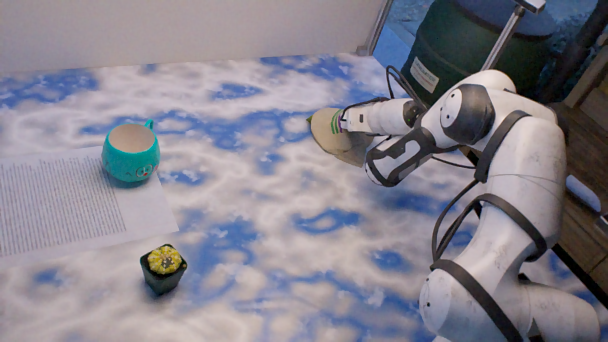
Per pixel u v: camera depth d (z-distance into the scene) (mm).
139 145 1208
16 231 1021
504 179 754
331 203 1292
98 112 1324
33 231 1031
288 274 1106
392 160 1159
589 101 1993
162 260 959
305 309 1054
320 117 1478
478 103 828
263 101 1530
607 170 1753
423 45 1997
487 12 1834
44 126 1243
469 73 1893
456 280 700
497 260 706
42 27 1308
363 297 1110
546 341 690
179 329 958
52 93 1334
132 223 1102
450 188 1449
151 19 1428
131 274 1015
